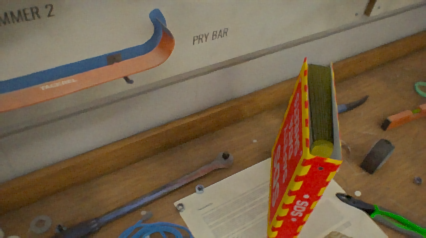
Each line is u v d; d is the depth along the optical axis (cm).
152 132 86.4
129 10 60.5
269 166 93.6
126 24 62.0
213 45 76.9
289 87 105.6
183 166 90.6
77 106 70.8
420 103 118.1
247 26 78.7
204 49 76.2
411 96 120.1
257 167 93.0
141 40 65.9
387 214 87.1
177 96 84.7
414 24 127.3
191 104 89.6
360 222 85.6
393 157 100.8
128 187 84.8
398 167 98.5
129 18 61.6
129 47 65.5
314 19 90.1
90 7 56.5
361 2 96.3
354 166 97.0
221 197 85.8
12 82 57.8
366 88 120.2
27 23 52.9
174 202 83.5
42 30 54.8
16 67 56.5
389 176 96.1
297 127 69.1
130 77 70.4
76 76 61.1
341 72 117.0
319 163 57.8
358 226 84.8
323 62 110.7
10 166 71.7
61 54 59.2
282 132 85.0
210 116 93.7
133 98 77.5
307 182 61.6
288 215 69.6
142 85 76.4
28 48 55.5
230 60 86.4
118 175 86.7
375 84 122.2
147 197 80.8
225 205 84.5
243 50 83.3
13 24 52.0
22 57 55.9
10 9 50.4
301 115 67.5
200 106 92.1
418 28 131.2
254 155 95.6
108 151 81.4
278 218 71.2
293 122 74.0
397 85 123.2
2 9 49.9
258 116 105.5
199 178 88.7
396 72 128.3
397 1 106.1
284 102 109.9
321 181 60.9
